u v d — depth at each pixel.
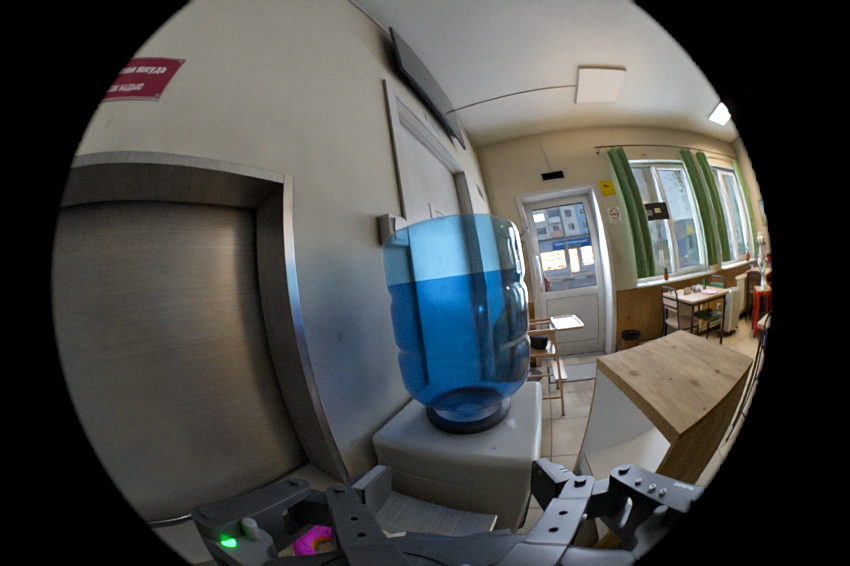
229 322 0.323
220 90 0.174
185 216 0.250
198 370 0.247
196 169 0.183
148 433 0.106
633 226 1.645
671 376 0.318
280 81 0.281
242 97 0.218
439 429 0.379
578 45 0.630
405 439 0.360
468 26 0.755
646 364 0.467
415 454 0.327
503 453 0.271
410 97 0.895
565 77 1.084
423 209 0.994
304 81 0.338
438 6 0.583
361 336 0.451
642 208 1.511
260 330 0.380
